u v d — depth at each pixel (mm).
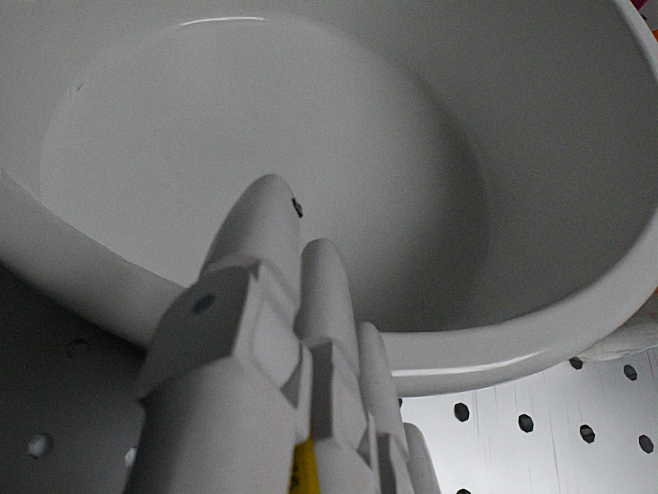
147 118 353
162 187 329
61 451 247
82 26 327
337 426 56
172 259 307
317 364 63
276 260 58
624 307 178
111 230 305
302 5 431
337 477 51
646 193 227
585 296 175
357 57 449
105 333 279
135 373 274
